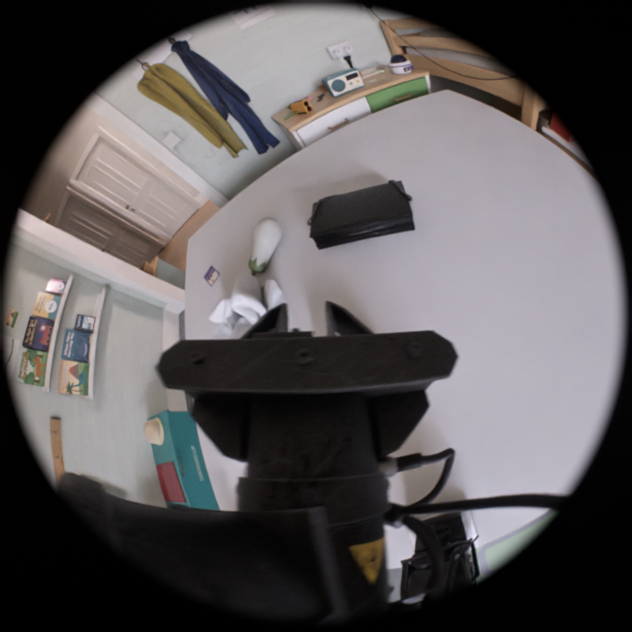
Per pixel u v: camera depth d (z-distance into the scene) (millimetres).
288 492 51
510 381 262
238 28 385
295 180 662
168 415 1159
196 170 1076
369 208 415
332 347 72
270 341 74
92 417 889
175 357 69
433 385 327
